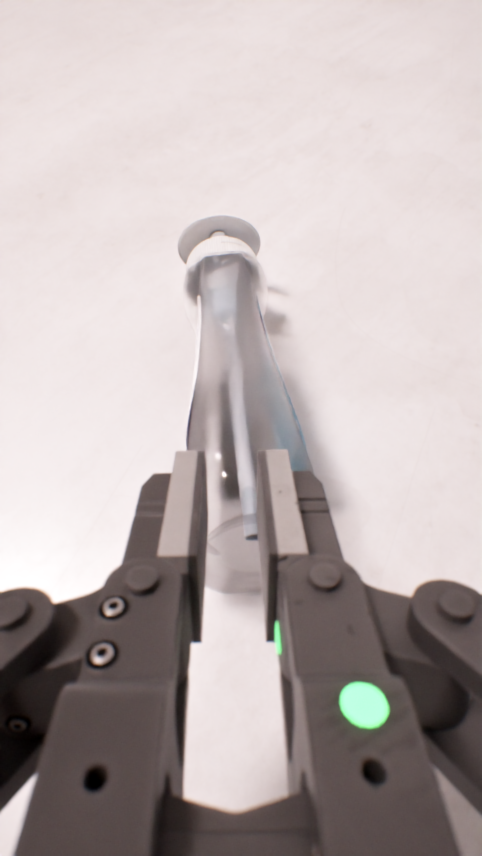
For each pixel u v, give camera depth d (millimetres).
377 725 53
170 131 359
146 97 383
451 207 310
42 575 200
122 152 347
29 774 75
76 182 330
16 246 300
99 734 53
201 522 98
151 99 381
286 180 327
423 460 223
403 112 366
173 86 390
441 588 77
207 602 194
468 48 412
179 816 52
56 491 219
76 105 379
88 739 52
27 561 203
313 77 393
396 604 80
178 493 100
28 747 75
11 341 262
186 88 388
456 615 70
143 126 363
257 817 52
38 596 76
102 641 68
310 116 365
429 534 206
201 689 179
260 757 168
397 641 74
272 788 164
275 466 108
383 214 308
